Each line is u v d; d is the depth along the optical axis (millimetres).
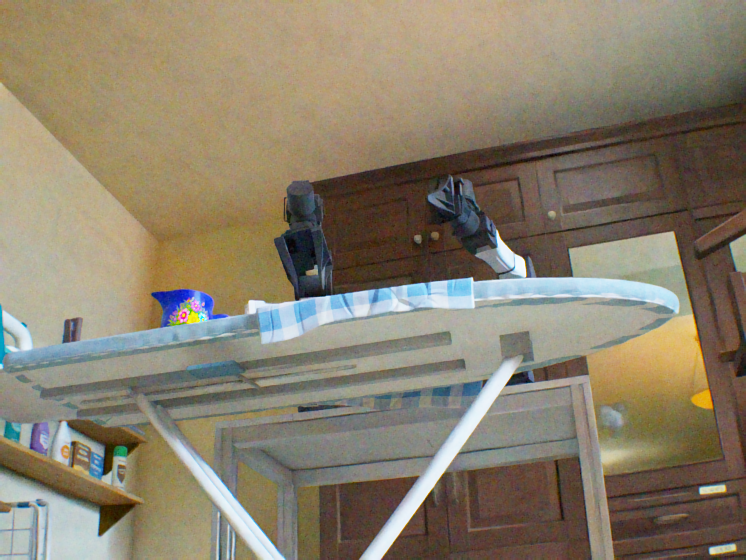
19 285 3458
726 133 3335
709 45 3455
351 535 3038
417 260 3490
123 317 4279
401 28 3358
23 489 3240
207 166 4165
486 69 3594
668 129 3408
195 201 4443
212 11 3228
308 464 2012
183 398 1568
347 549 3012
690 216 3216
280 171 4230
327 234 3684
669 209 3257
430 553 2918
